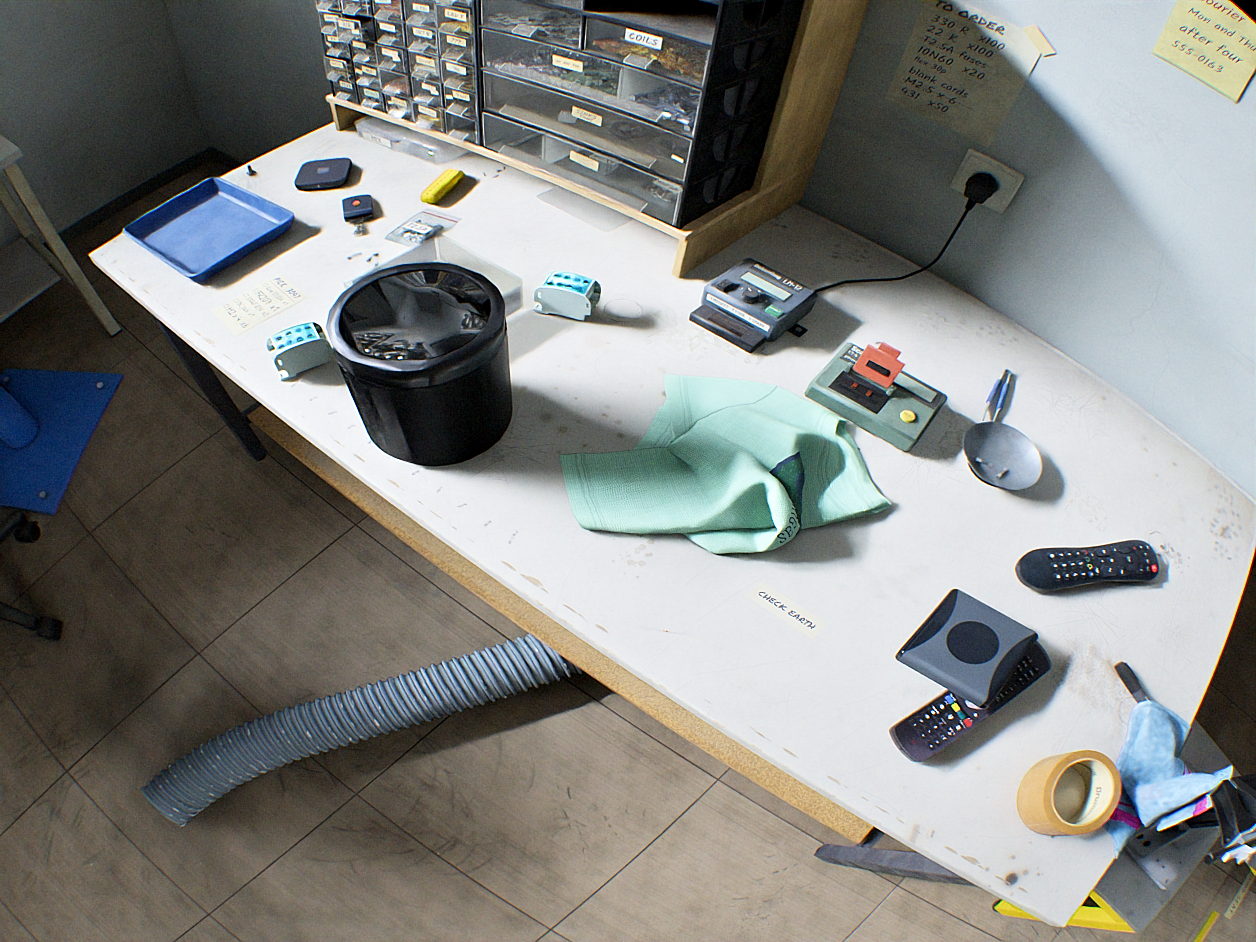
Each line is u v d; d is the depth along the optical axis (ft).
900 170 2.856
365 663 4.556
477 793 4.185
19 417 4.938
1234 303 2.156
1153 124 1.831
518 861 3.978
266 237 3.004
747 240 3.171
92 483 5.072
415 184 3.293
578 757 4.335
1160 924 3.577
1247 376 2.341
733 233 3.066
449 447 2.386
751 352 2.811
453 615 4.753
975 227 2.848
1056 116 2.111
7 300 5.234
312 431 2.559
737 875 3.975
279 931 3.590
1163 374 2.700
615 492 2.471
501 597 4.196
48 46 4.304
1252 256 1.933
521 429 2.600
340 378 2.679
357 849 3.940
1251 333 2.184
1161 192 2.048
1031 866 1.875
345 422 2.584
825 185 3.206
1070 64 1.863
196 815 3.803
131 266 2.990
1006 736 2.113
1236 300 2.138
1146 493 2.622
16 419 4.905
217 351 2.730
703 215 2.815
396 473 2.491
